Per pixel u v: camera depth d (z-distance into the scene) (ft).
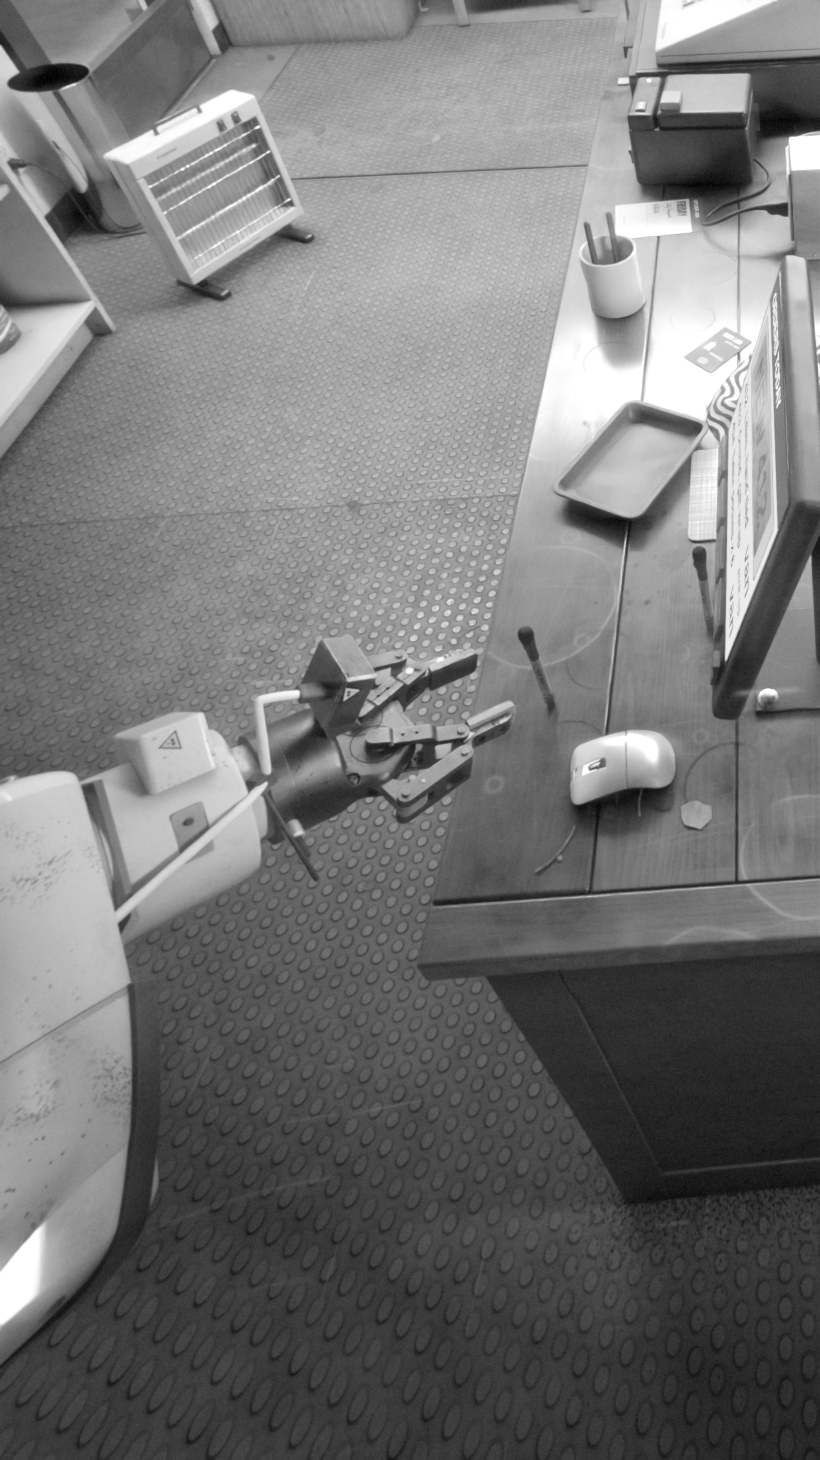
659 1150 4.461
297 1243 4.975
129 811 2.042
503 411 8.921
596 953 2.928
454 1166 5.088
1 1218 1.550
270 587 7.615
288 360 9.491
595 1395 4.599
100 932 1.769
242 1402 4.731
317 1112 5.274
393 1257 4.904
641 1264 4.818
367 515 8.098
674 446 4.339
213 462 8.565
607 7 15.142
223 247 10.273
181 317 9.999
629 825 3.186
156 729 2.088
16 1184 1.567
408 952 5.763
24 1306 1.582
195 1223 5.070
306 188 11.668
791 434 2.498
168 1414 4.756
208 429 8.853
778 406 2.686
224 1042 5.513
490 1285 4.815
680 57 6.162
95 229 10.886
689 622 3.717
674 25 6.280
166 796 2.080
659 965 3.063
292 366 9.428
